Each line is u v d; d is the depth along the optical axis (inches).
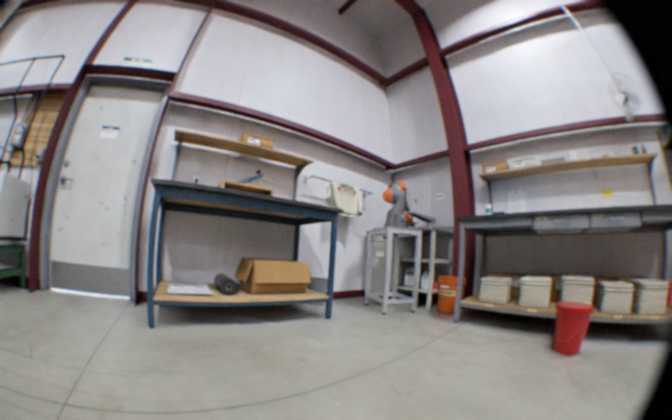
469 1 64.44
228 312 68.89
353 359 41.42
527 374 23.55
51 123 41.22
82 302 46.30
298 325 62.75
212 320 58.74
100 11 40.36
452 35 83.77
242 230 84.27
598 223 24.55
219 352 39.79
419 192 115.01
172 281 70.36
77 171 52.34
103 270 58.63
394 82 127.97
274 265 66.91
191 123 73.20
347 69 116.42
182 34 66.42
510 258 70.52
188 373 29.78
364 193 117.55
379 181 124.66
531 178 62.01
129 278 62.80
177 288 55.97
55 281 47.36
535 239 60.92
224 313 67.19
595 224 25.44
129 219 64.32
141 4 51.59
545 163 50.00
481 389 24.29
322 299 69.70
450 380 29.35
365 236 117.34
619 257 25.76
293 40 96.61
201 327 51.87
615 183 26.45
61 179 47.39
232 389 27.94
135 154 64.51
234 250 82.54
